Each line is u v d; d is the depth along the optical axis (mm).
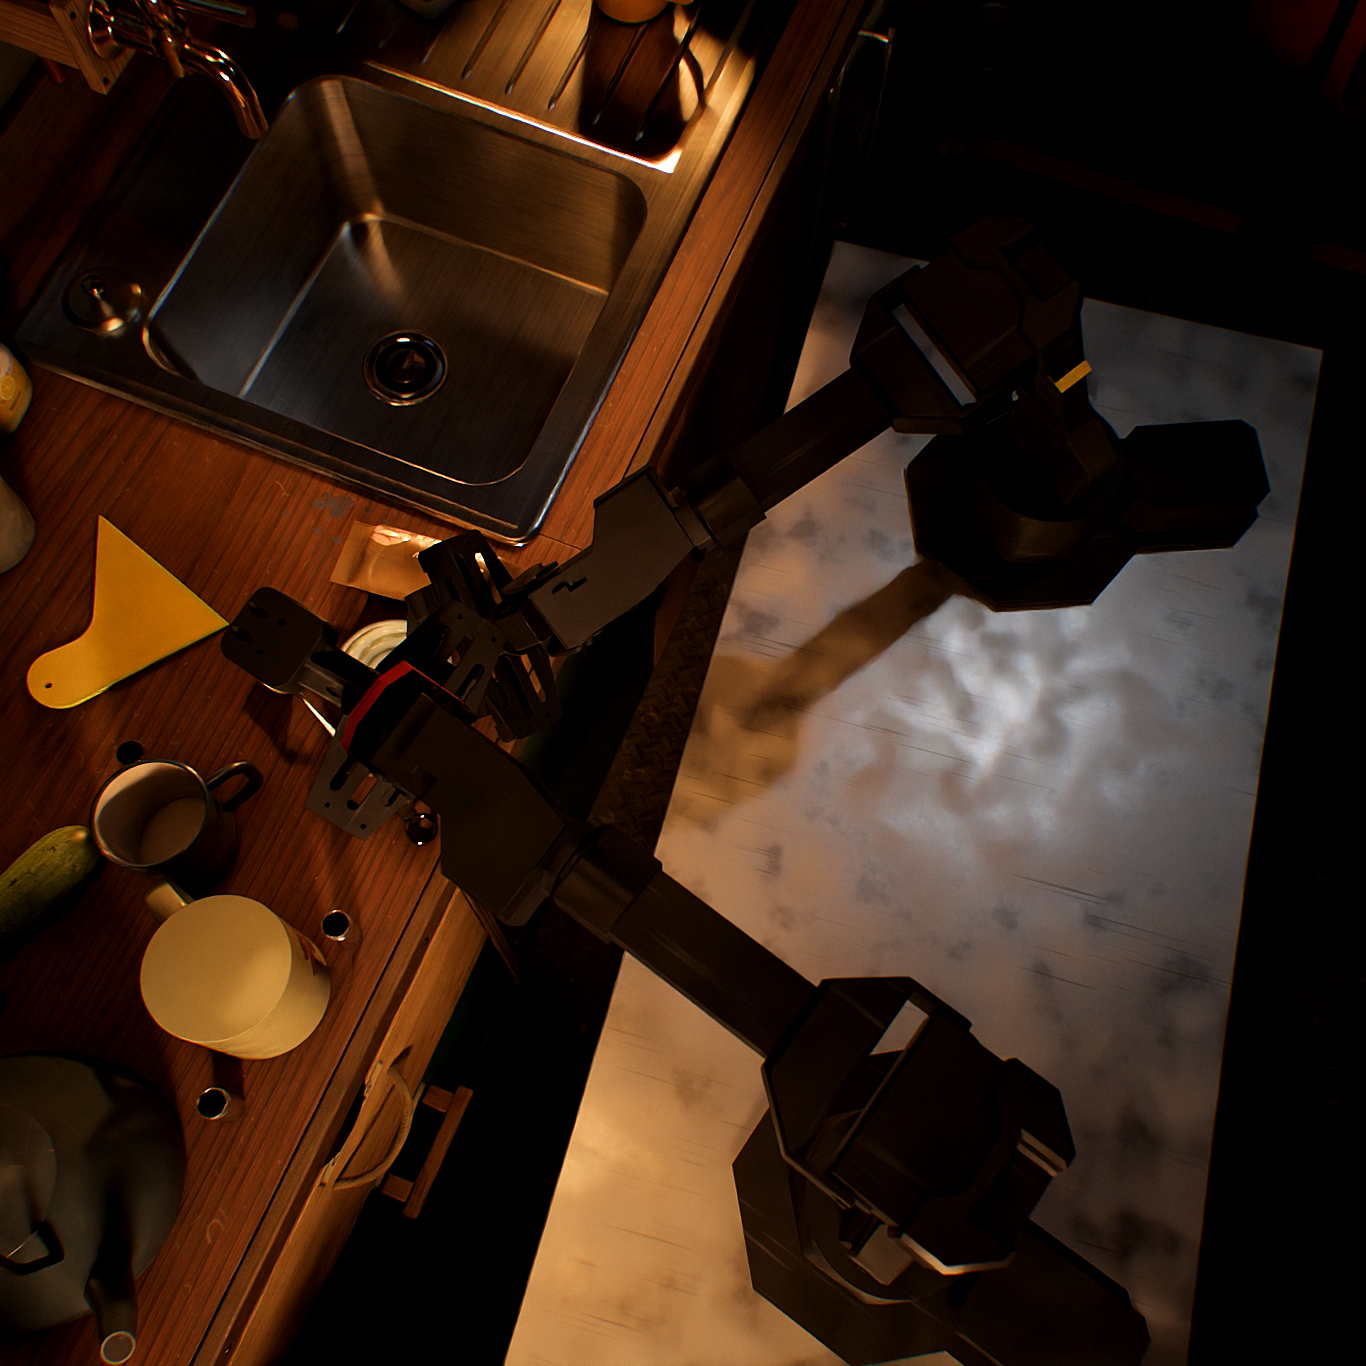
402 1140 1309
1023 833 1142
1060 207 2419
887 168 2266
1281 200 2211
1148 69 2293
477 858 686
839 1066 647
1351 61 2064
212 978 926
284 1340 1338
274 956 931
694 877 1124
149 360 1232
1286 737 2083
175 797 1081
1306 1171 1868
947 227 2402
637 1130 1055
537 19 1384
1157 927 1117
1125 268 2376
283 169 1364
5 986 1042
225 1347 969
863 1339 1001
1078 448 1075
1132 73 2301
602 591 868
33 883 1025
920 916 1116
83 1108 924
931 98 2460
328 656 778
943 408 840
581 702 1547
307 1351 1468
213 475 1195
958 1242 615
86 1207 897
